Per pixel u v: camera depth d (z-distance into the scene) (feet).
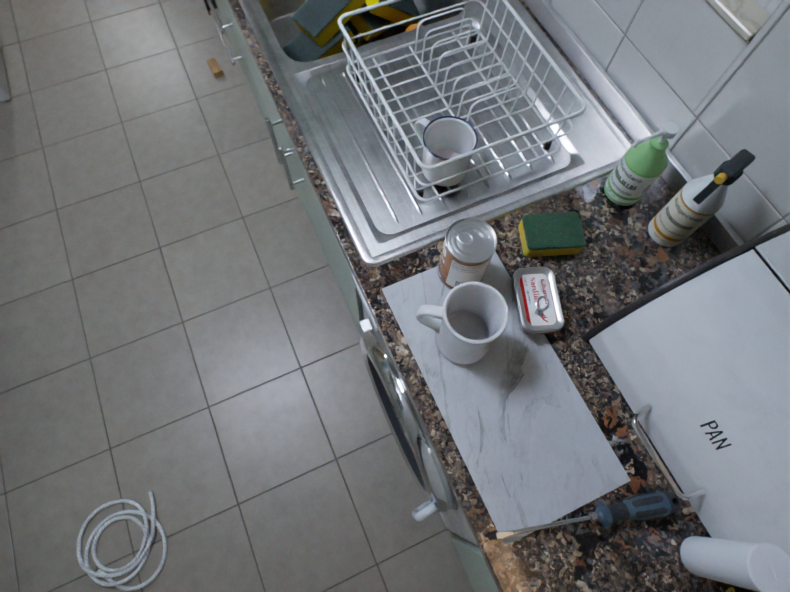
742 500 1.981
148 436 5.176
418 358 2.488
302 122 3.041
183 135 6.677
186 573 4.699
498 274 2.670
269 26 3.360
